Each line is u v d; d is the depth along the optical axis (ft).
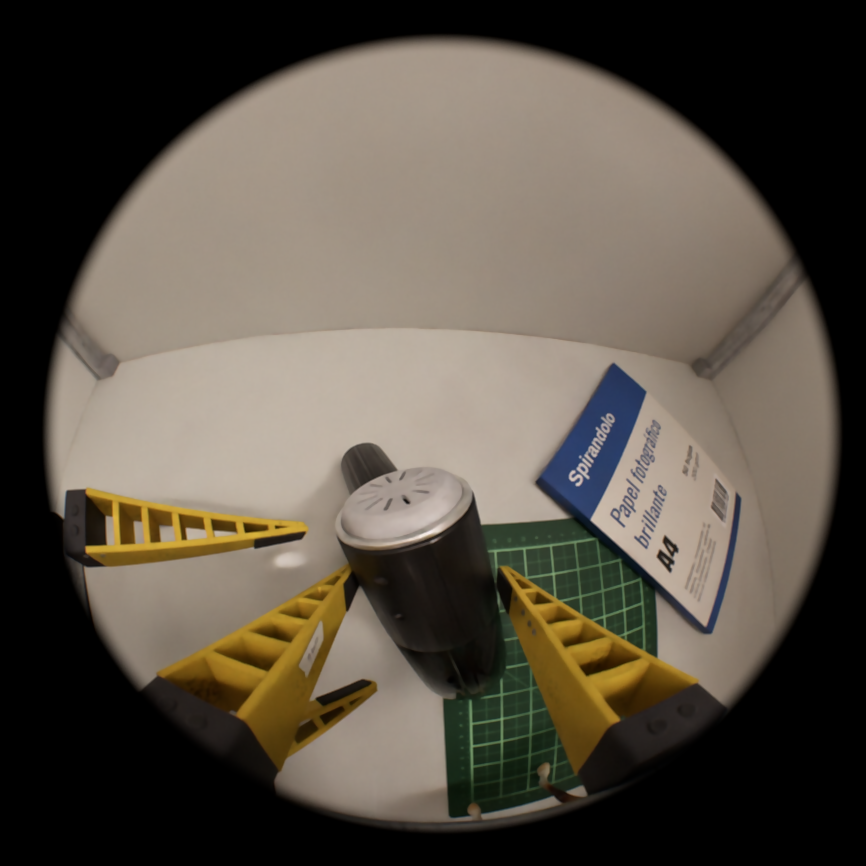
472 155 0.512
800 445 0.674
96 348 0.680
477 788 0.366
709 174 0.382
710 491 0.865
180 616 0.488
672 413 1.096
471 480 0.828
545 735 0.469
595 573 0.723
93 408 0.697
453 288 0.931
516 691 0.545
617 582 0.712
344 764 0.380
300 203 0.572
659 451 0.913
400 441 0.856
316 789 0.305
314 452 0.803
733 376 1.138
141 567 0.512
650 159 0.426
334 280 0.841
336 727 0.444
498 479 0.839
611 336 1.159
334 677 0.522
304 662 0.187
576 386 1.059
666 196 0.523
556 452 0.867
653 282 0.861
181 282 0.656
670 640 0.617
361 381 0.939
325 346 0.994
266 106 0.279
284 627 0.225
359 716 0.474
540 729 0.480
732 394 1.160
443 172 0.558
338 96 0.315
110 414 0.711
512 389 1.003
